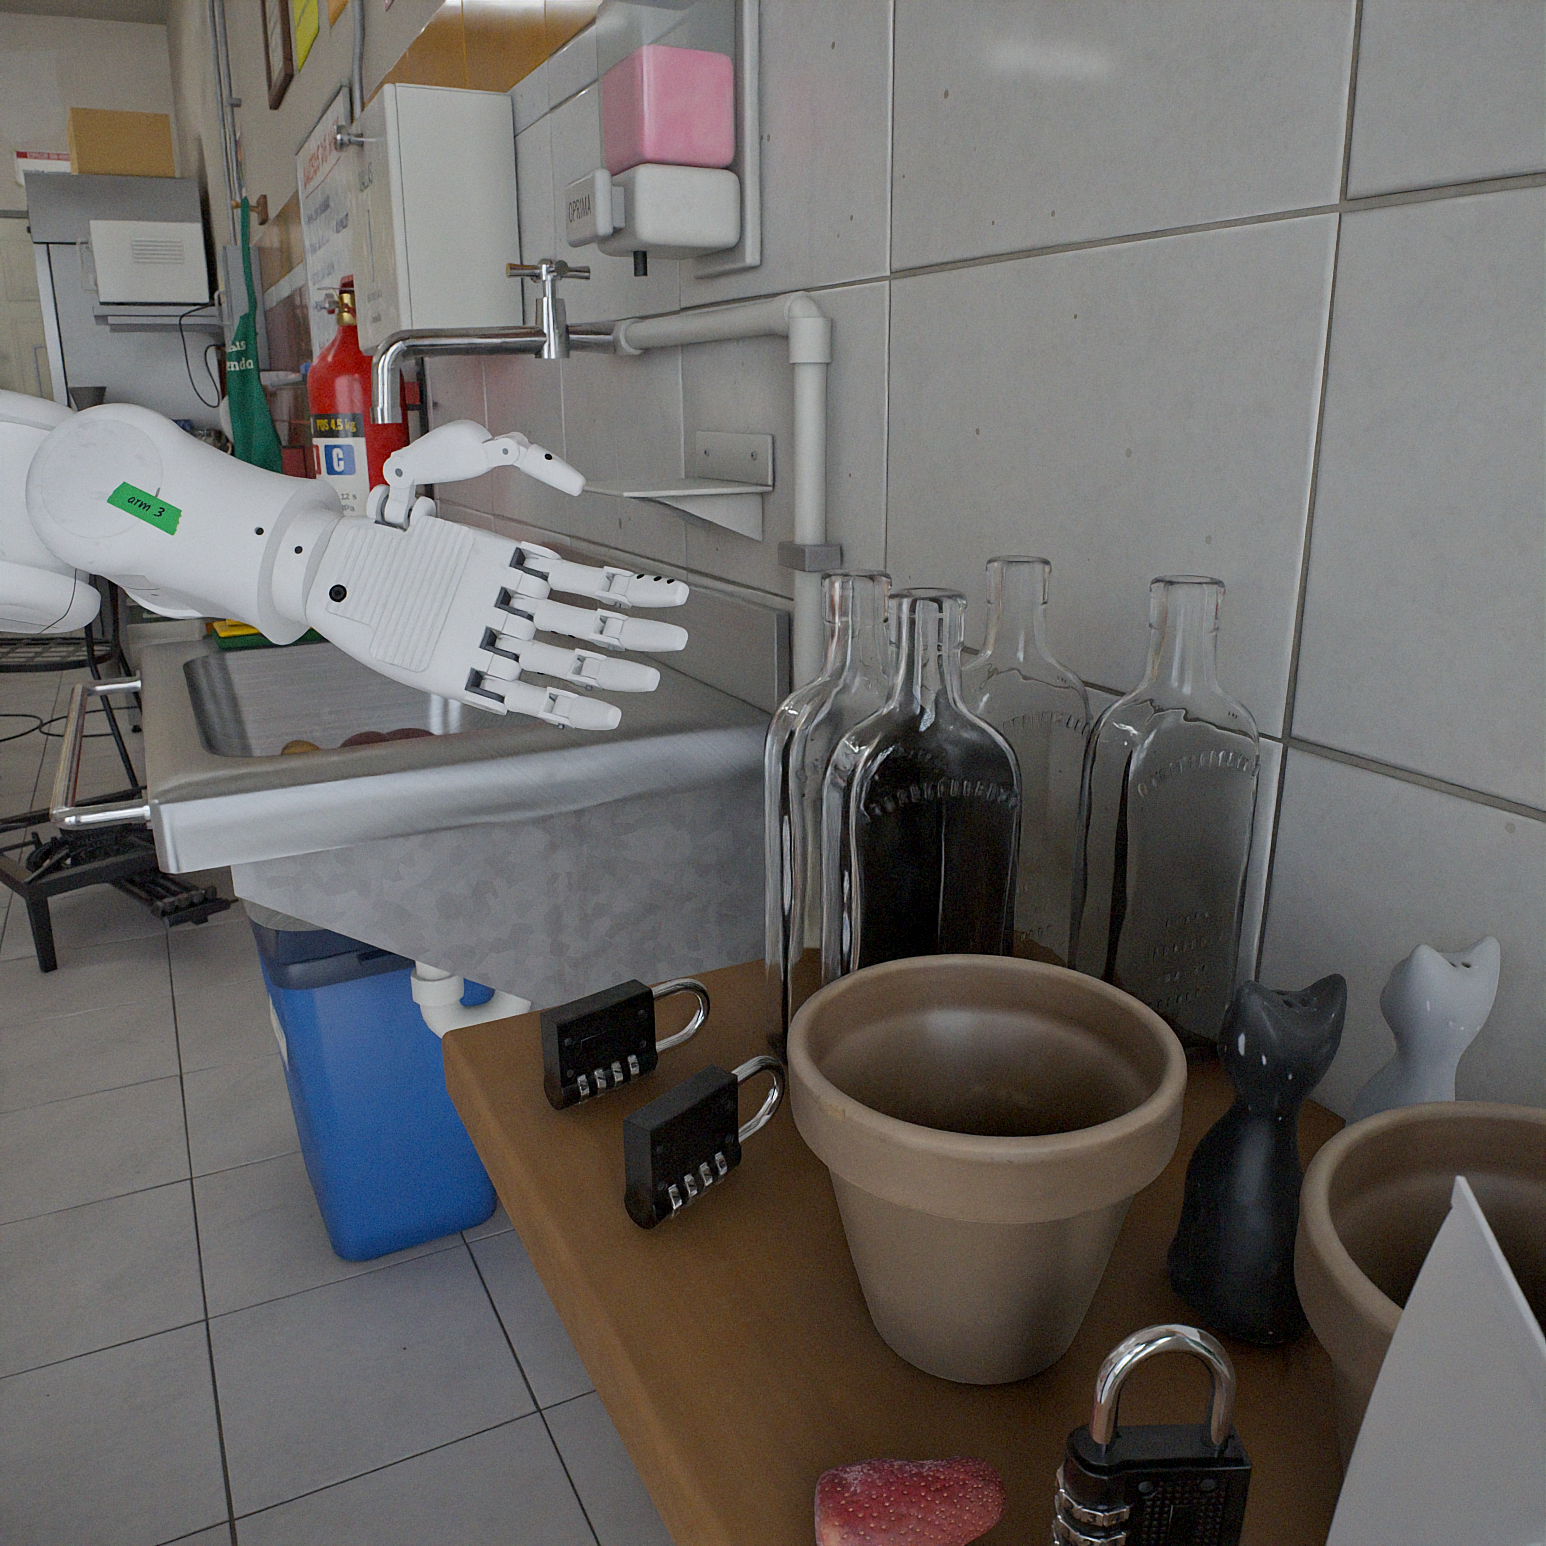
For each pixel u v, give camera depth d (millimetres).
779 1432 337
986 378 630
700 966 927
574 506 1241
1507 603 402
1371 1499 184
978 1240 319
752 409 866
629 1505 1224
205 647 1140
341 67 2068
